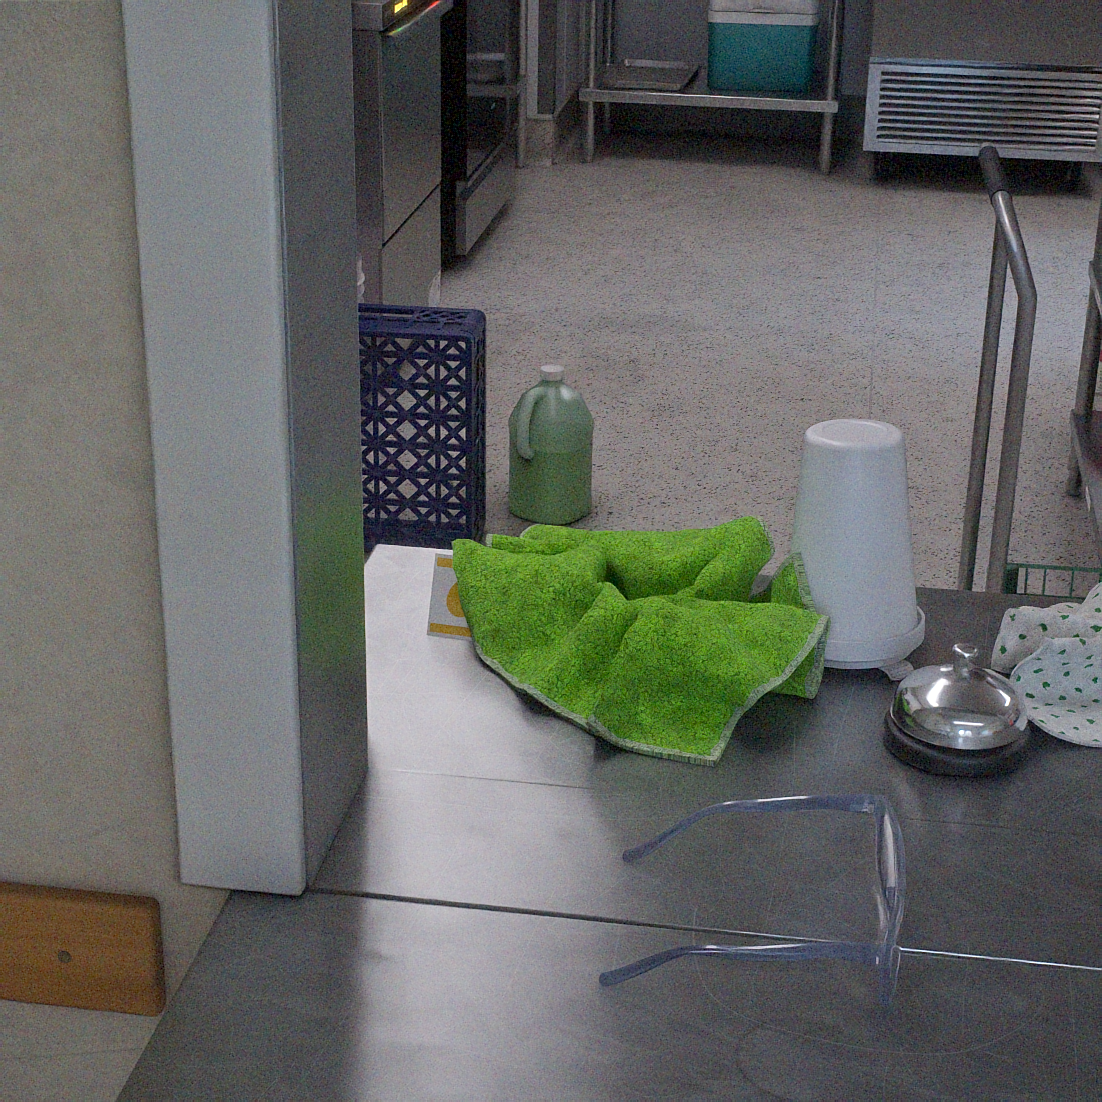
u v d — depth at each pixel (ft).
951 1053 3.060
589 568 4.161
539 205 20.049
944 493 13.215
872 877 3.501
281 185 2.956
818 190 20.811
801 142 22.898
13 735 3.426
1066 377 15.427
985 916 3.397
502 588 4.214
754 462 13.674
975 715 3.793
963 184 21.157
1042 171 21.765
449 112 17.252
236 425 3.083
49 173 3.019
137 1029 3.635
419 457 11.899
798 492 4.186
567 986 3.199
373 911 3.382
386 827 3.626
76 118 2.979
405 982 3.202
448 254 17.734
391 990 3.182
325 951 3.275
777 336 16.254
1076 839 3.626
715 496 13.104
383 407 11.803
